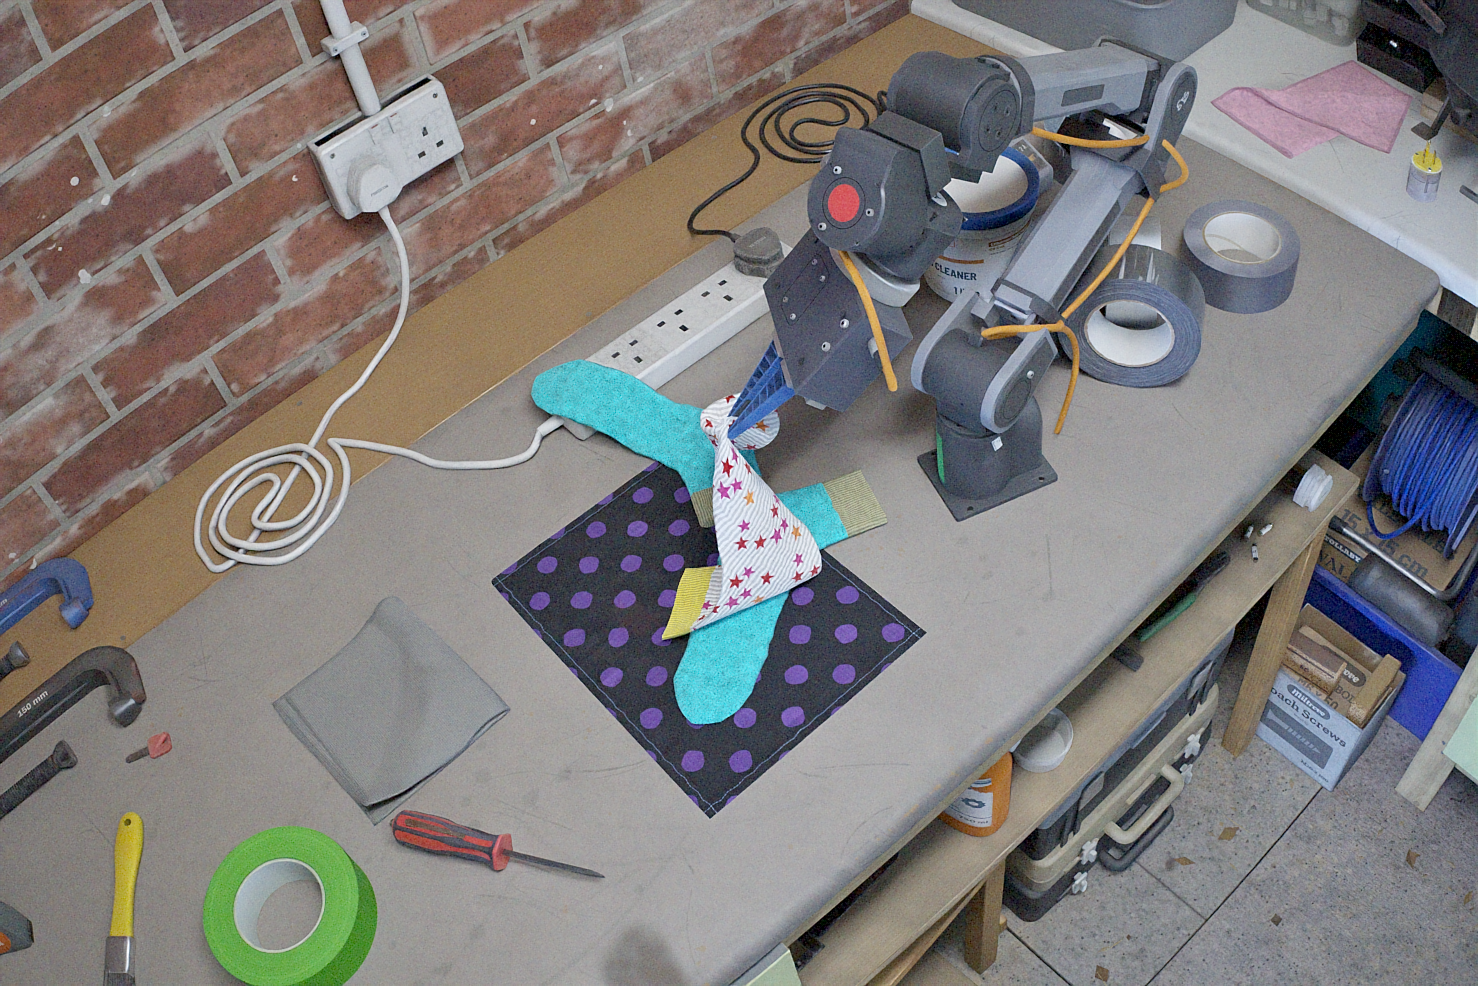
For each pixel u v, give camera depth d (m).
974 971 1.730
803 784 0.946
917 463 1.131
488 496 1.189
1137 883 1.769
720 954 0.867
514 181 1.385
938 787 0.930
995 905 1.541
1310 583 1.837
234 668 1.103
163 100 1.062
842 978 1.178
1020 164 1.200
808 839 0.916
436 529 1.172
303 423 1.300
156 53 1.029
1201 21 1.422
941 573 1.051
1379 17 1.334
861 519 1.090
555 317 1.340
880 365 0.829
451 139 1.259
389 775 0.994
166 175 1.105
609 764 0.984
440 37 1.222
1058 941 1.735
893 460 1.138
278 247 1.231
